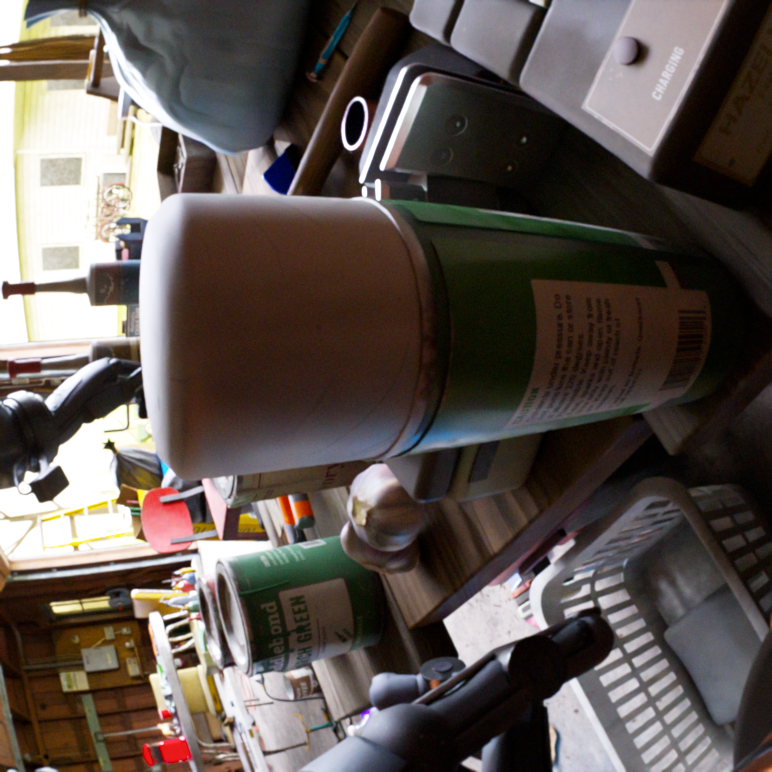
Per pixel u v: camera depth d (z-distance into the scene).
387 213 0.126
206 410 0.100
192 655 6.548
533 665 0.100
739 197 0.170
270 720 3.983
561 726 1.248
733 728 0.813
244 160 0.745
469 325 0.123
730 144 0.147
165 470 2.822
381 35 0.365
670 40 0.132
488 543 0.342
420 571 0.415
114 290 0.548
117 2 0.470
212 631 0.585
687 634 0.902
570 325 0.139
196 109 0.513
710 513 0.723
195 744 2.901
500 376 0.131
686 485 0.960
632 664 0.908
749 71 0.127
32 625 5.939
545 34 0.174
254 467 0.118
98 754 5.239
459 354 0.122
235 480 0.375
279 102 0.543
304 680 2.722
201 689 3.944
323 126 0.433
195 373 0.097
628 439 0.263
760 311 0.186
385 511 0.321
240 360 0.100
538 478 0.302
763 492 0.817
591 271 0.147
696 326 0.171
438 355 0.121
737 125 0.142
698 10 0.121
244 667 0.431
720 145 0.146
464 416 0.133
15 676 5.395
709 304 0.177
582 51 0.162
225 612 0.487
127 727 5.700
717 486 0.834
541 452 0.299
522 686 0.097
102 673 6.005
